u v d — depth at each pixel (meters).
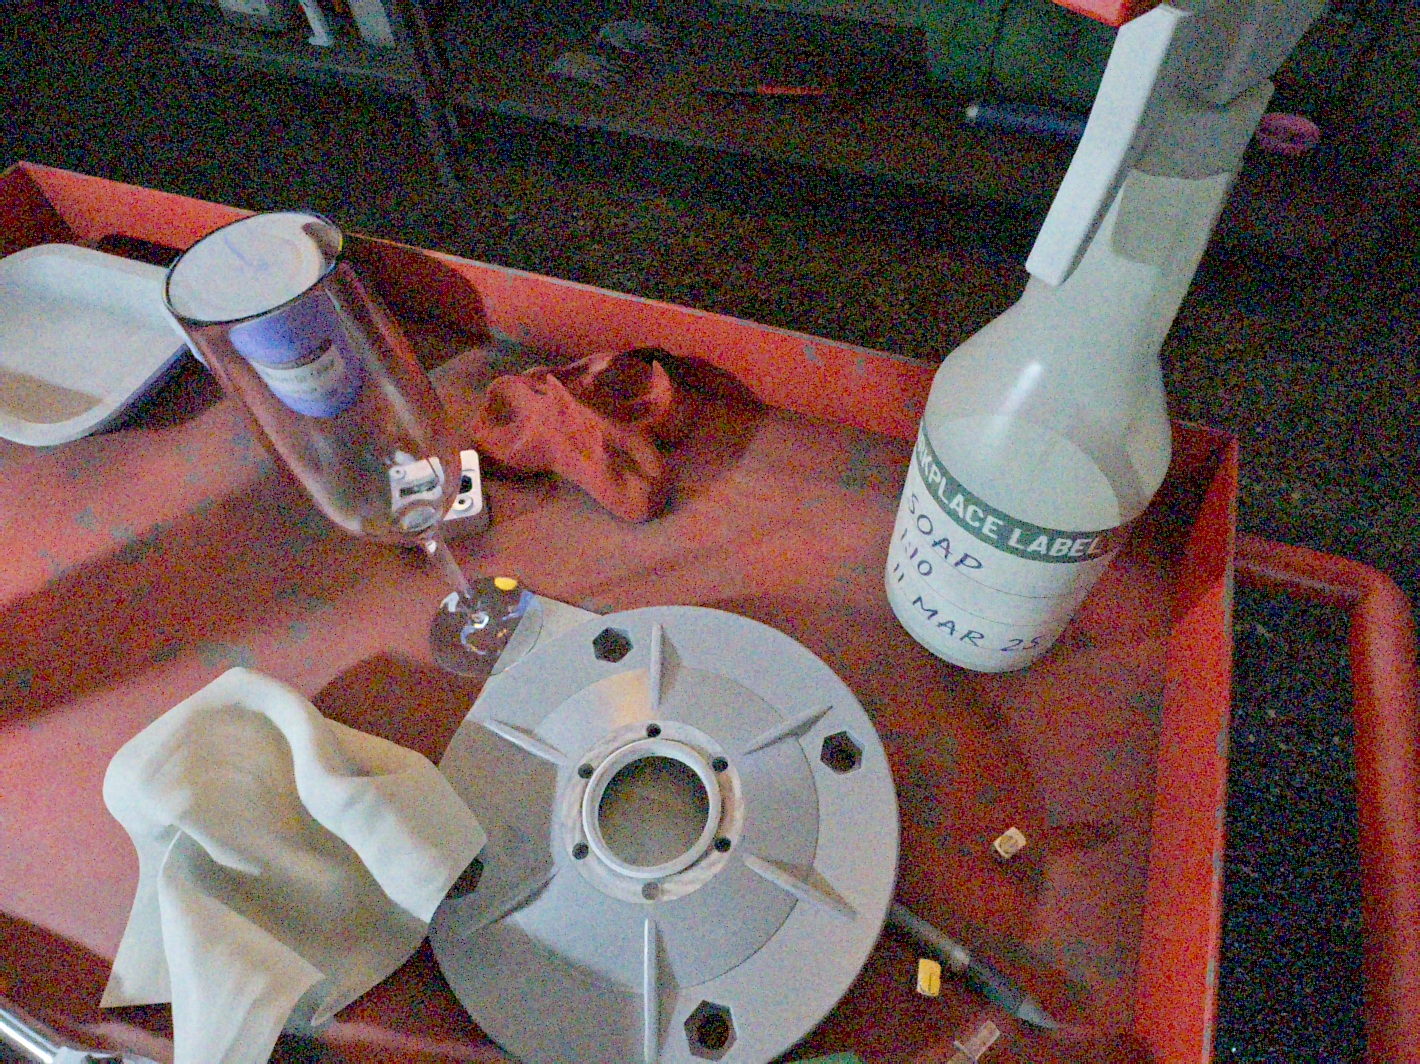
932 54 1.726
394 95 2.273
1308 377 1.539
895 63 1.831
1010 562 0.303
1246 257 1.744
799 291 1.732
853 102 1.742
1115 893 0.325
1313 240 1.429
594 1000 0.294
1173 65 0.168
